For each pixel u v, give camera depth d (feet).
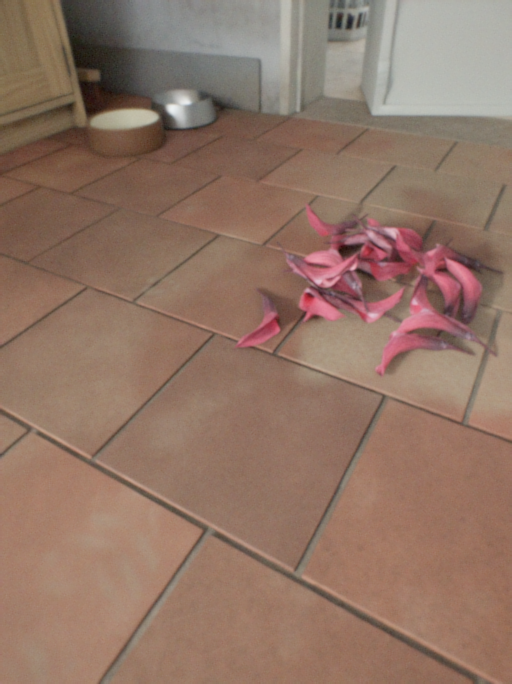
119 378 1.845
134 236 2.718
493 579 1.244
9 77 3.601
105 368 1.889
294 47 4.161
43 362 1.924
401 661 1.108
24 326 2.105
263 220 2.835
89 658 1.125
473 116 4.352
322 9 4.379
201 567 1.287
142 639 1.155
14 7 3.481
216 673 1.098
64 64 3.956
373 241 2.337
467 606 1.195
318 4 4.285
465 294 2.123
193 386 1.804
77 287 2.332
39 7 3.617
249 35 4.221
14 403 1.756
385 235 2.392
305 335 2.019
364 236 2.452
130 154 3.695
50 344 2.008
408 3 3.895
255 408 1.714
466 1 3.855
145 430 1.648
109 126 4.032
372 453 1.556
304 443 1.592
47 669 1.109
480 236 2.636
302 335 2.019
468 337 1.896
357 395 1.752
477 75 4.199
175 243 2.645
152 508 1.423
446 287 2.139
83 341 2.019
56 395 1.783
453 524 1.363
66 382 1.834
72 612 1.204
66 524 1.388
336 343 1.975
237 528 1.369
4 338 2.044
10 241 2.708
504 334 1.996
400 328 1.931
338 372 1.845
